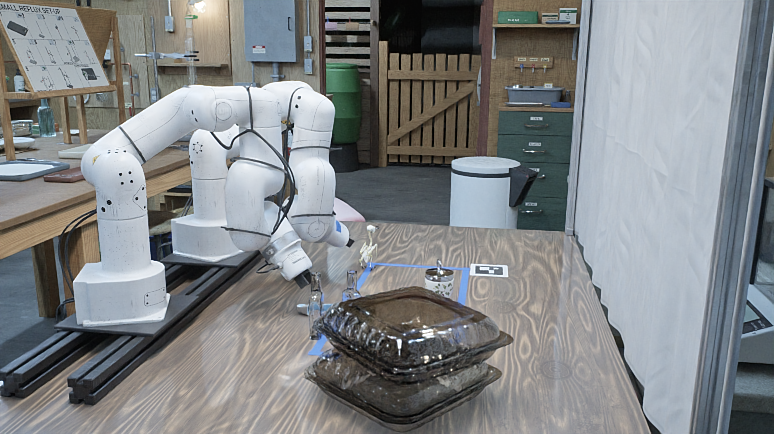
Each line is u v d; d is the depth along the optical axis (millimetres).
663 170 974
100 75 2481
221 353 1150
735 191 610
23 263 4021
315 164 1372
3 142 2388
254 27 4685
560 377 1076
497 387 1043
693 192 832
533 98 4357
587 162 1764
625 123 1276
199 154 1469
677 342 838
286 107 1387
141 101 5050
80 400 985
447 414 964
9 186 1798
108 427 923
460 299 1408
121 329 1128
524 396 1016
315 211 1385
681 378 826
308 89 1401
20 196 1679
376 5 7058
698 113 822
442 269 1378
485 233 1919
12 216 1482
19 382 990
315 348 1172
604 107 1525
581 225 1819
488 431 922
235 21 4798
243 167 1233
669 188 895
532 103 4310
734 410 1000
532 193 4333
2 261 4055
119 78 2910
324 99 1380
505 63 4587
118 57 2889
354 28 7008
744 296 629
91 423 932
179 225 1514
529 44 4534
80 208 1725
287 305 1367
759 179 607
